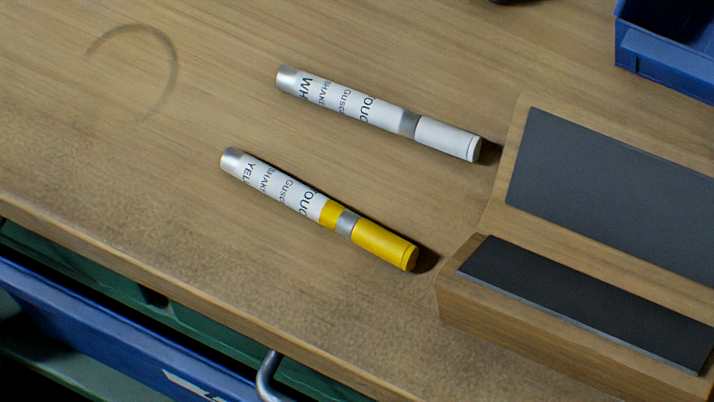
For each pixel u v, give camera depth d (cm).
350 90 114.8
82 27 120.0
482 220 110.3
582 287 106.6
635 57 113.4
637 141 107.6
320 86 115.0
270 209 113.3
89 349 177.5
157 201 114.1
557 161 109.0
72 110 117.4
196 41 118.9
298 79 115.4
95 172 115.3
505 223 110.1
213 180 114.4
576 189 108.9
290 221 112.8
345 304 110.1
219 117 116.4
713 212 106.4
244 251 112.1
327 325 109.6
